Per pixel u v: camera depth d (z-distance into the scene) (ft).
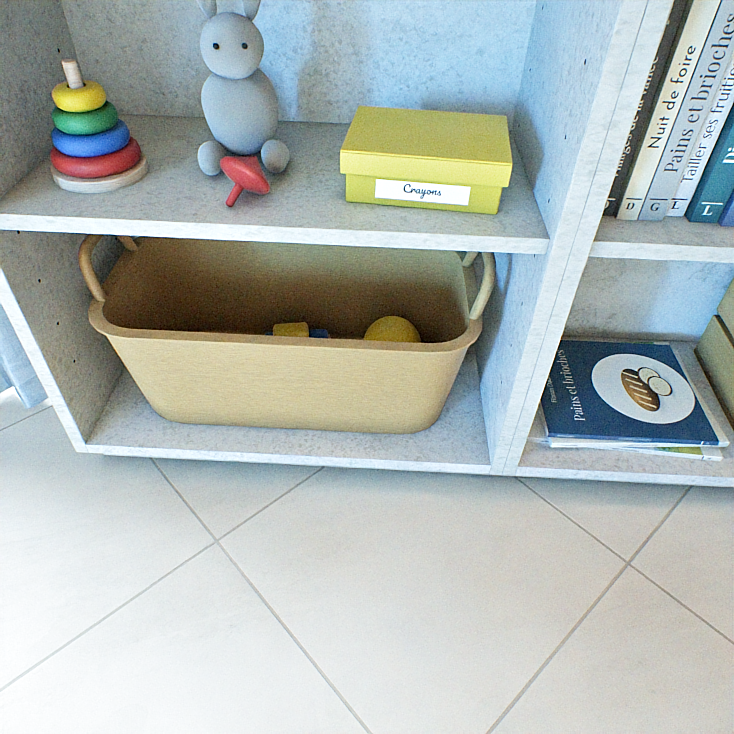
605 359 3.026
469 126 2.045
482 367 2.934
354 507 2.768
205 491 2.812
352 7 2.241
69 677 2.190
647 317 3.191
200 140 2.361
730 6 1.537
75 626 2.328
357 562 2.562
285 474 2.898
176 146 2.311
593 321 3.226
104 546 2.586
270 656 2.264
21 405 3.189
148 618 2.359
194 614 2.376
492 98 2.446
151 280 2.832
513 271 2.359
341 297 3.025
